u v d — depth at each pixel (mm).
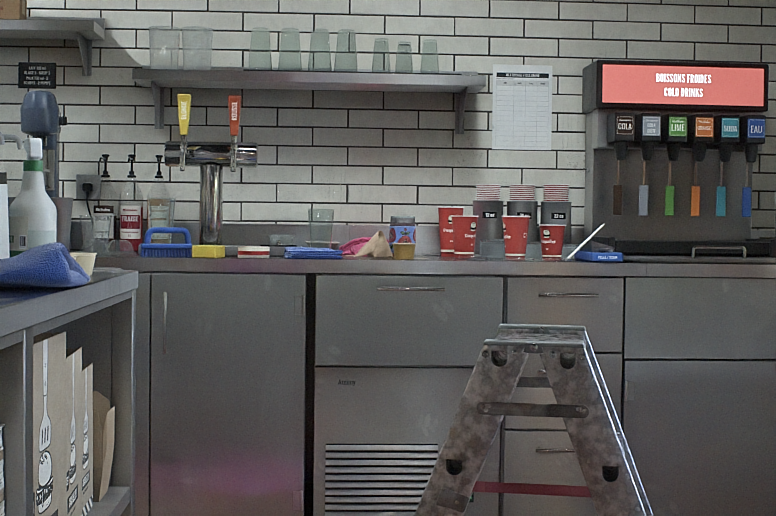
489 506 3533
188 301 3450
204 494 3467
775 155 4252
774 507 3573
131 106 4113
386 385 3505
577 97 4201
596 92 3953
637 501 2357
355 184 4166
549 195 4069
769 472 3569
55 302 1564
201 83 3975
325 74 3914
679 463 3551
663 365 3541
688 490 3555
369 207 4168
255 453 3473
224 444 3467
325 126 4152
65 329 2253
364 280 3479
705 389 3550
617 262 3542
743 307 3553
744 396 3558
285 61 4137
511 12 4179
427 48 4165
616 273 3522
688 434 3551
